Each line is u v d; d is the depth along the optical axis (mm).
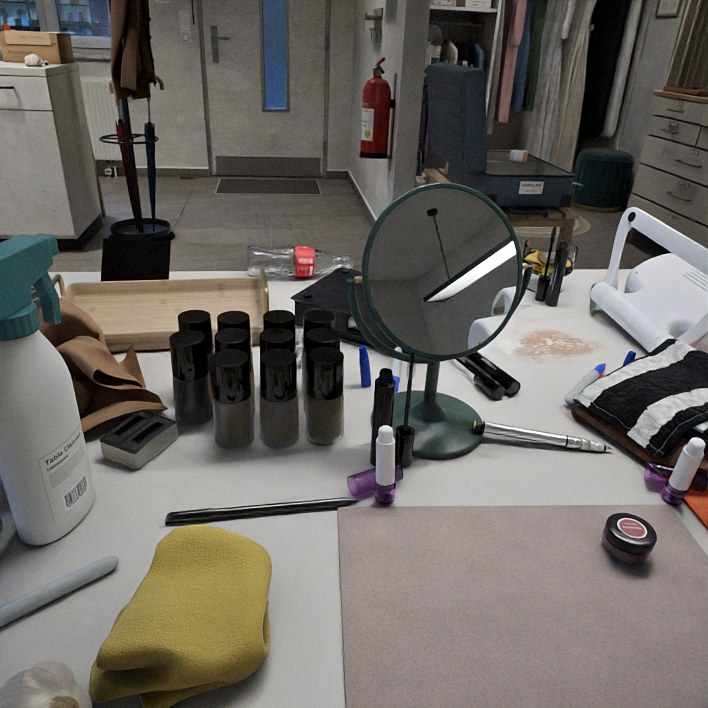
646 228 838
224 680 370
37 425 429
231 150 5026
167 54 4611
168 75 4680
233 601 391
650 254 3682
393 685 378
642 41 4425
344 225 3966
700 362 657
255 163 5098
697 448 503
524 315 905
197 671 353
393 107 3204
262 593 396
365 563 465
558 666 395
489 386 688
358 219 4107
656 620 429
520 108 4628
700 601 446
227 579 406
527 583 454
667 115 3438
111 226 3531
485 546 485
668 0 4151
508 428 610
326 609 430
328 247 3547
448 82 2403
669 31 4160
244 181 4963
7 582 439
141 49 2994
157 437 568
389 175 3397
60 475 458
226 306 880
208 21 4568
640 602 443
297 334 762
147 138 3312
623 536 468
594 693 379
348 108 4956
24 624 409
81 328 673
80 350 598
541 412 670
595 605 439
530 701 373
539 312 917
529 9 4343
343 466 572
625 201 4707
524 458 595
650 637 417
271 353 571
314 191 4753
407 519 509
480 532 499
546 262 932
